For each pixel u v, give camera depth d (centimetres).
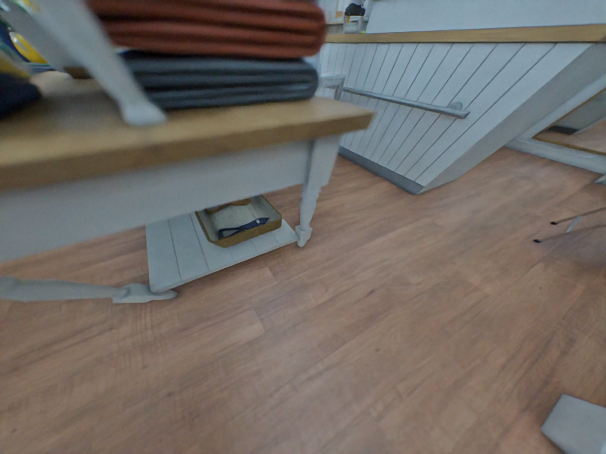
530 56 59.7
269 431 46.8
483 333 63.9
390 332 63.6
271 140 21.2
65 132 16.9
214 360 57.2
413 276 79.5
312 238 94.3
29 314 66.0
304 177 37.7
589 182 139.6
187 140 17.0
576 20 50.2
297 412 49.3
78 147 14.6
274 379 54.2
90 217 23.9
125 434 46.1
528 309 70.1
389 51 92.2
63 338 60.8
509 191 128.9
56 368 55.2
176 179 24.6
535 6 54.0
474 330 64.5
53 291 33.8
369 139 131.0
